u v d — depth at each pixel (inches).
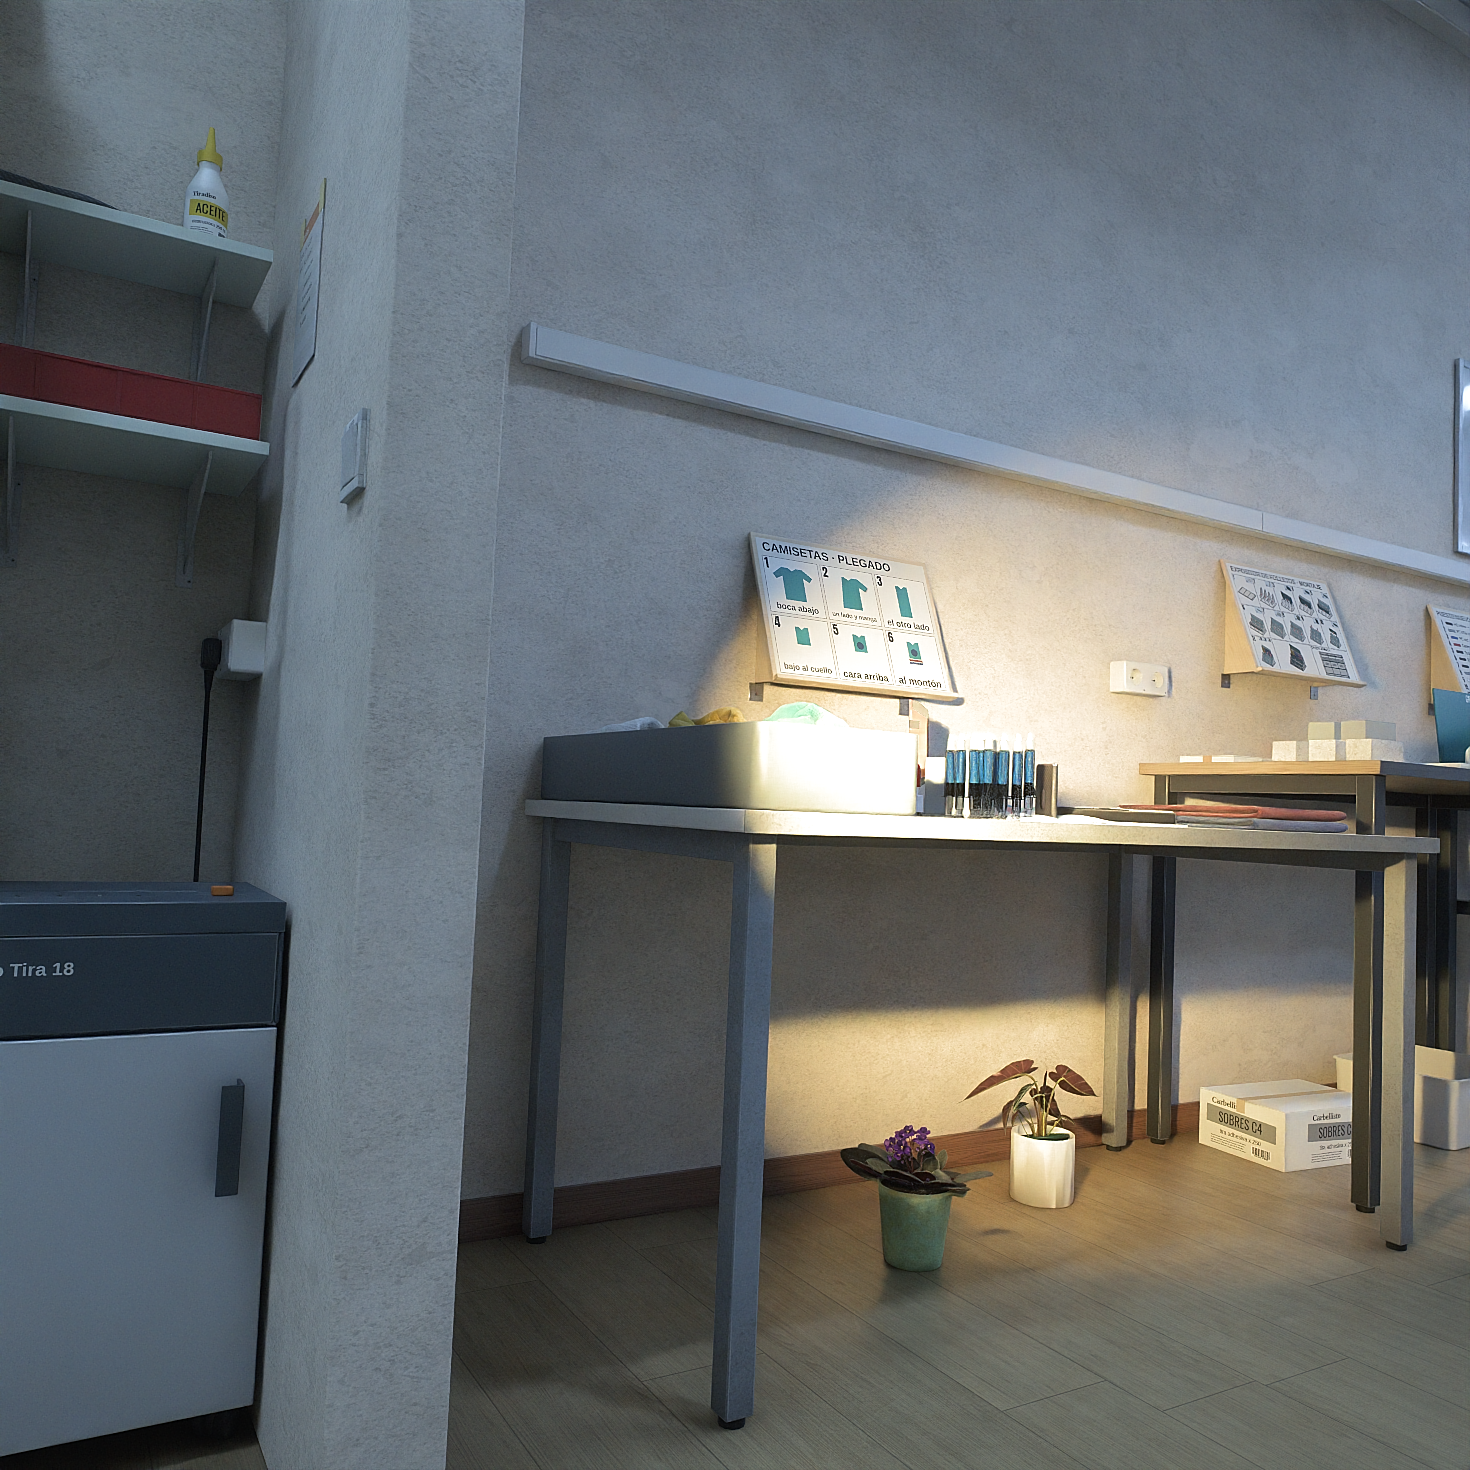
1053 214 109.07
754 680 91.32
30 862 66.67
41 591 67.28
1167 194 117.18
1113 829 68.75
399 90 46.57
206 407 62.01
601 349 83.72
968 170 103.88
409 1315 44.86
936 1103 99.37
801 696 93.50
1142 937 112.63
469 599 46.77
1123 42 114.49
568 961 82.95
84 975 50.00
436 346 46.35
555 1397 58.65
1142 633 113.71
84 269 68.59
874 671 91.97
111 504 69.19
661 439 87.74
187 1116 51.86
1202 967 116.88
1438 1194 98.04
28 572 66.98
